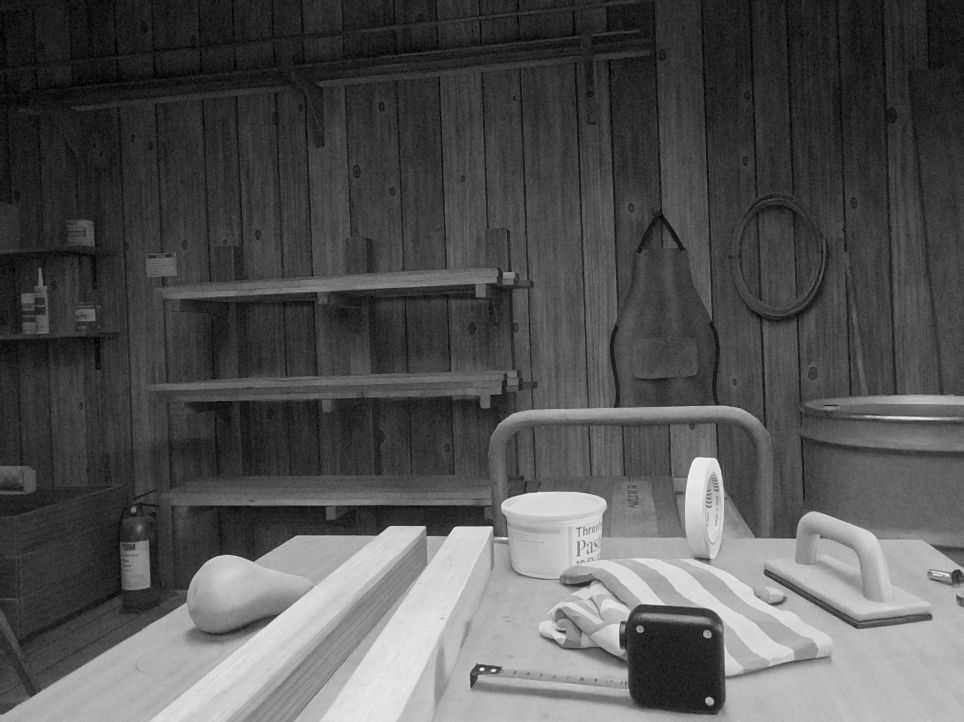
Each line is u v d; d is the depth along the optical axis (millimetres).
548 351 3076
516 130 3088
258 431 3290
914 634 601
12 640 2114
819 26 2890
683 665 485
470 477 2785
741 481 2956
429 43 3145
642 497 2087
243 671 477
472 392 2623
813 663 556
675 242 2937
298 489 2799
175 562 3362
